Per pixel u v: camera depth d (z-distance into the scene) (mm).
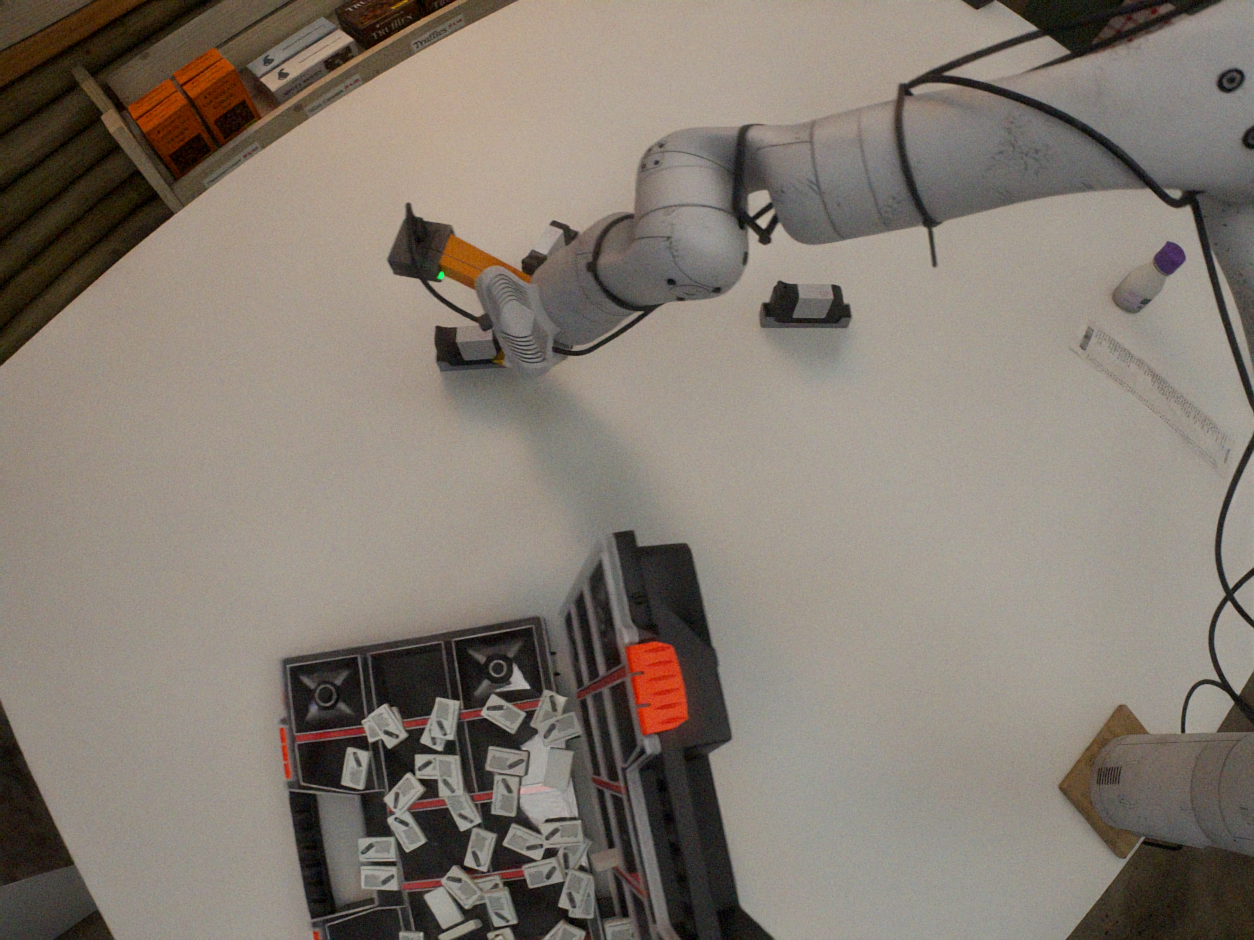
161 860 543
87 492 665
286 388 701
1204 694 587
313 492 664
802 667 609
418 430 684
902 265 746
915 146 305
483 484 666
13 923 893
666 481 666
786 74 849
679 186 384
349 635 619
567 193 778
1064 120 253
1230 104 214
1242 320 296
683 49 865
